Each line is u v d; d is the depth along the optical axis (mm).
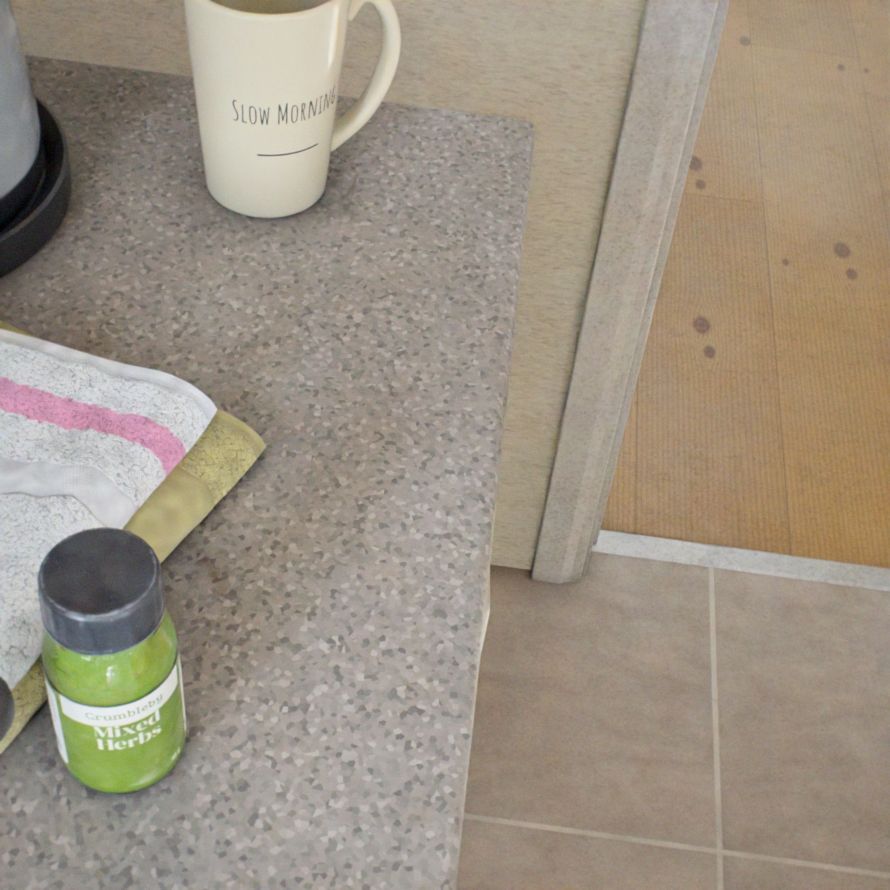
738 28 2724
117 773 515
